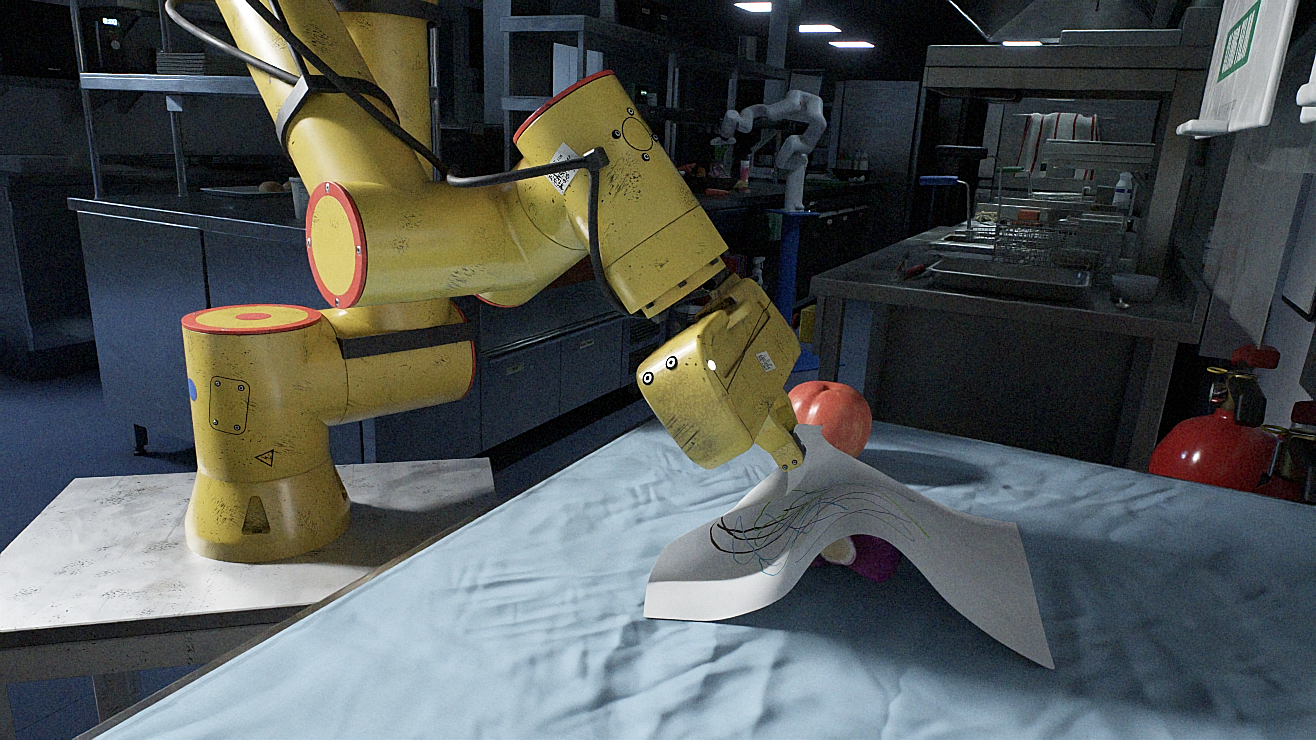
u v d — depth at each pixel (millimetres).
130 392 2845
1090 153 3031
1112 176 4905
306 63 562
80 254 3763
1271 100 338
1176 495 754
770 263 5502
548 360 3053
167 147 4584
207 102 4742
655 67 9879
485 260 561
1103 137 4882
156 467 2906
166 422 2787
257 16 580
